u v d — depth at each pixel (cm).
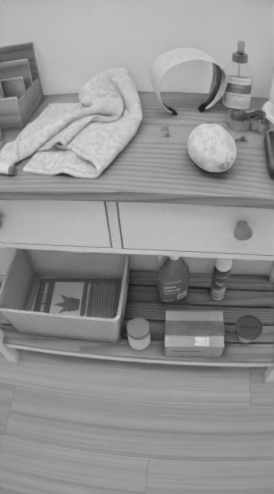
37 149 64.8
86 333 106.5
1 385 118.9
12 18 66.8
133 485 96.4
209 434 106.3
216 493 93.1
